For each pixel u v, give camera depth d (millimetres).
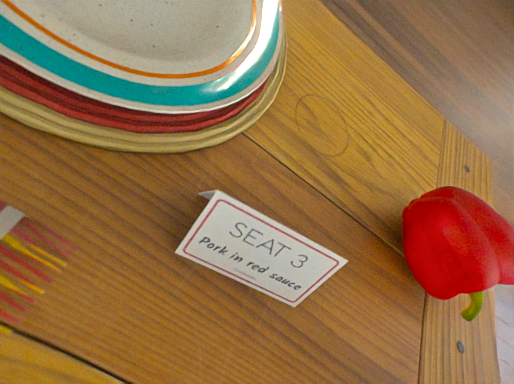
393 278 306
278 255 218
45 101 208
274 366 226
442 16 2464
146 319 199
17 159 196
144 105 216
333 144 329
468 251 268
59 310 181
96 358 182
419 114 421
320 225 287
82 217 201
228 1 301
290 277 229
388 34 2028
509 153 2236
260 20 300
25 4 205
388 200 339
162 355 197
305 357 239
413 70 2027
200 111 235
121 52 226
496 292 1666
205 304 218
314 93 341
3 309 172
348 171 326
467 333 327
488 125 2238
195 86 242
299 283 233
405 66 1999
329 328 257
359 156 341
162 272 212
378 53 1905
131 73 222
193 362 203
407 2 2281
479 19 2745
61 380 173
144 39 251
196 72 248
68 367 176
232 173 262
